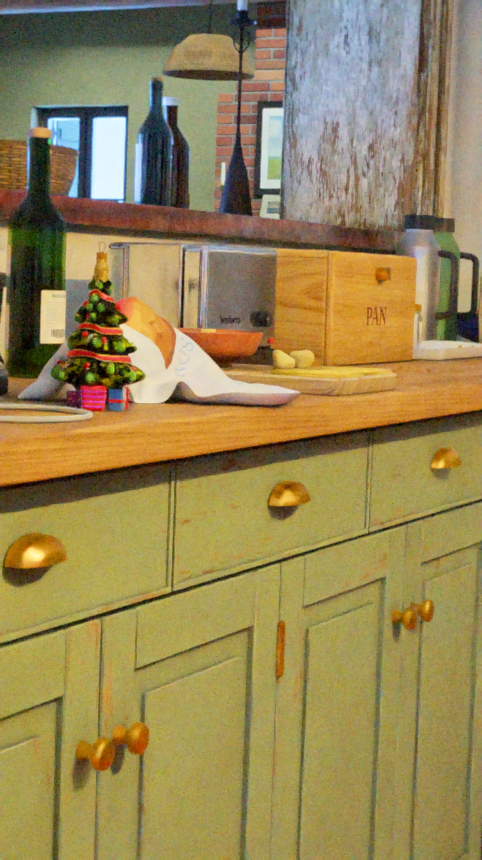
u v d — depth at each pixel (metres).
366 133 3.854
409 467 2.339
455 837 2.624
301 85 3.919
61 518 1.560
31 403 1.746
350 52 3.860
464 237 4.050
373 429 2.208
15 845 1.529
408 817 2.423
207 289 2.390
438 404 2.273
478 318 3.482
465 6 4.016
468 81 4.024
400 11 3.801
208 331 2.193
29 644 1.521
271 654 1.976
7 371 2.088
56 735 1.587
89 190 12.178
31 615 1.526
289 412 1.858
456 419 2.487
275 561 1.998
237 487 1.875
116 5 10.701
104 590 1.637
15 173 3.085
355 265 2.746
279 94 10.911
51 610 1.555
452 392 2.319
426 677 2.458
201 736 1.839
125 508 1.661
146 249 2.421
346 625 2.179
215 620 1.843
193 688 1.815
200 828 1.852
